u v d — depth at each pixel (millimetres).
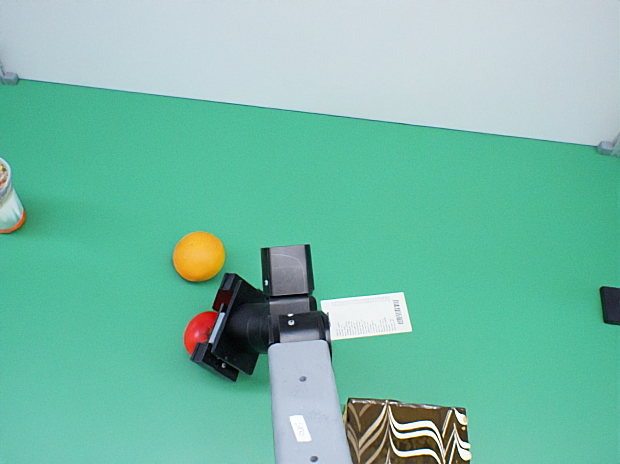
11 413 818
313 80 1040
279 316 608
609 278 936
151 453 792
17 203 935
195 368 853
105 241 962
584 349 874
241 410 823
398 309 904
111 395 832
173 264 941
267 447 797
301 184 1025
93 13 984
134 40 1022
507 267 944
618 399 836
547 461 792
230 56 1020
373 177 1035
